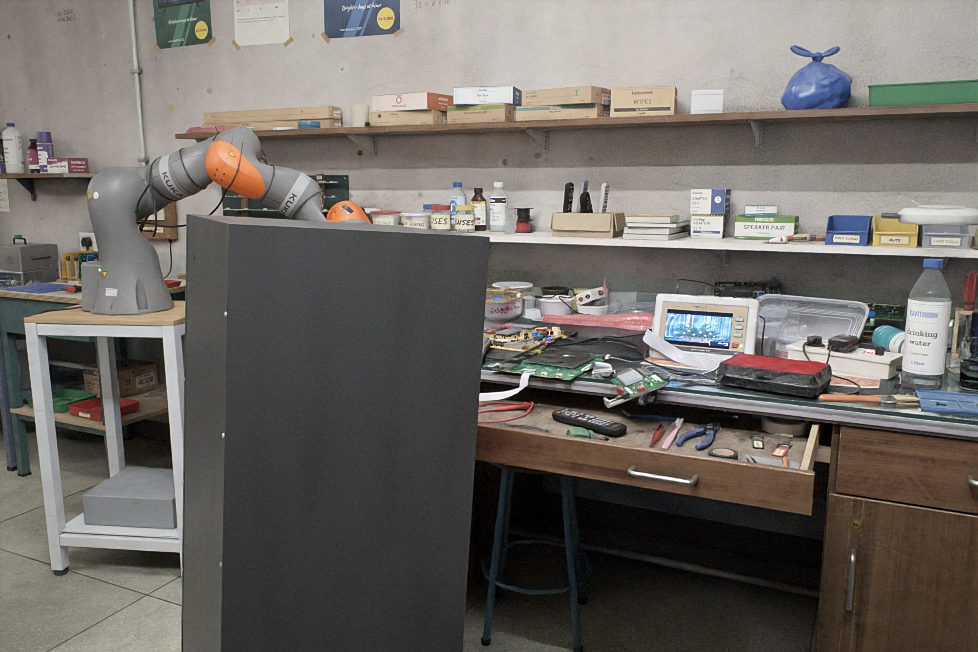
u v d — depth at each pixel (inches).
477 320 49.76
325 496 46.63
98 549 105.92
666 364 73.43
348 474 47.12
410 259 46.90
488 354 77.88
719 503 104.27
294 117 119.48
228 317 42.31
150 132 137.98
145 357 147.84
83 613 90.24
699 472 53.83
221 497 44.27
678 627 87.09
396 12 113.20
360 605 48.89
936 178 87.49
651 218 93.43
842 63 89.67
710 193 94.11
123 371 136.00
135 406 127.69
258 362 43.47
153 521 98.46
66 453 143.36
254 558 45.11
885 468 59.65
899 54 87.11
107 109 141.64
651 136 100.35
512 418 68.26
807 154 92.79
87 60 141.83
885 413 59.24
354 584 48.46
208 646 48.69
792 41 91.54
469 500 51.57
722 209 93.71
